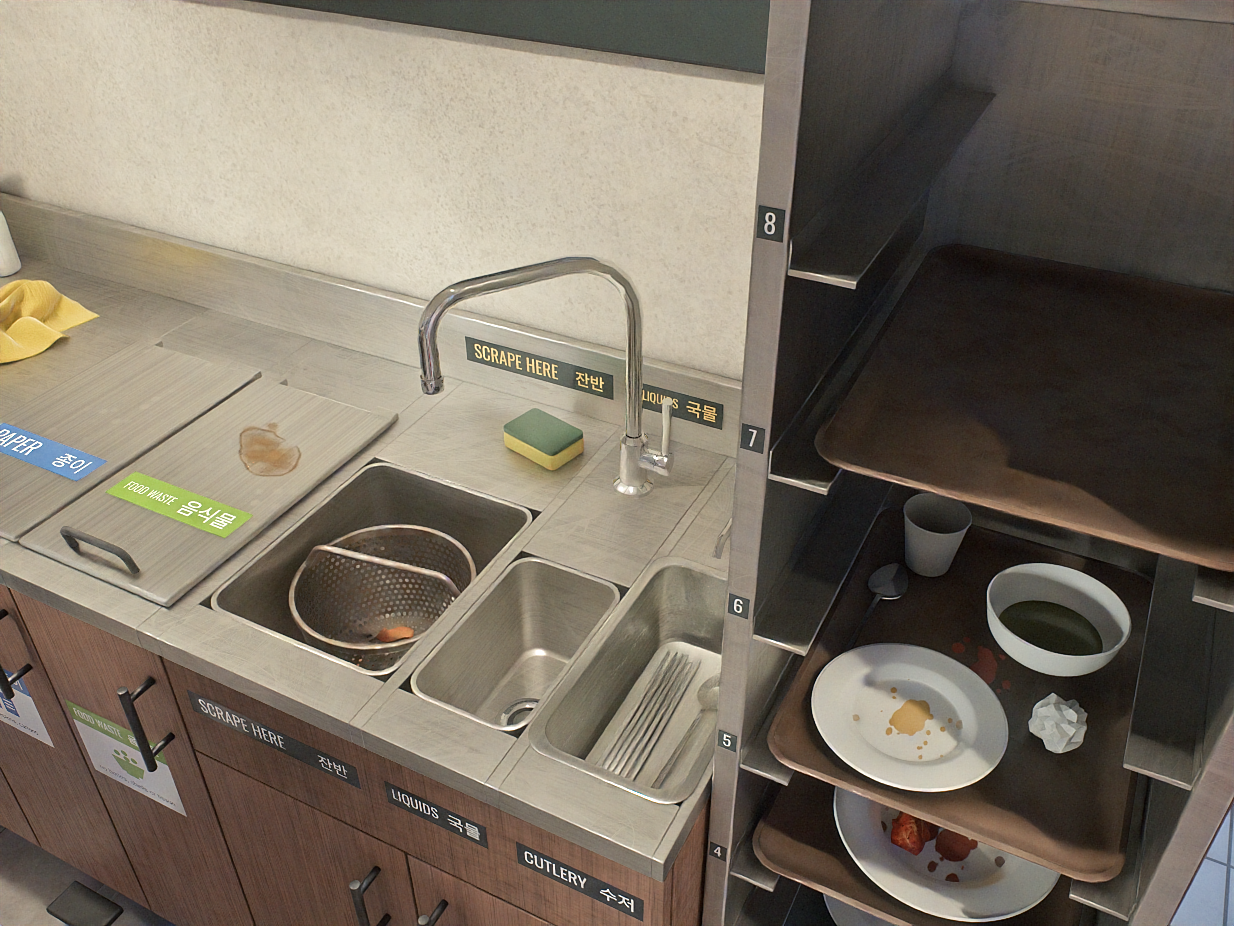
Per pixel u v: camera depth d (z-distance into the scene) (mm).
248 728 1212
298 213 1619
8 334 1693
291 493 1373
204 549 1285
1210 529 744
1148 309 1002
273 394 1563
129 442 1465
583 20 1230
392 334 1631
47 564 1282
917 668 1068
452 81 1371
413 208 1511
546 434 1443
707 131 1247
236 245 1719
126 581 1240
